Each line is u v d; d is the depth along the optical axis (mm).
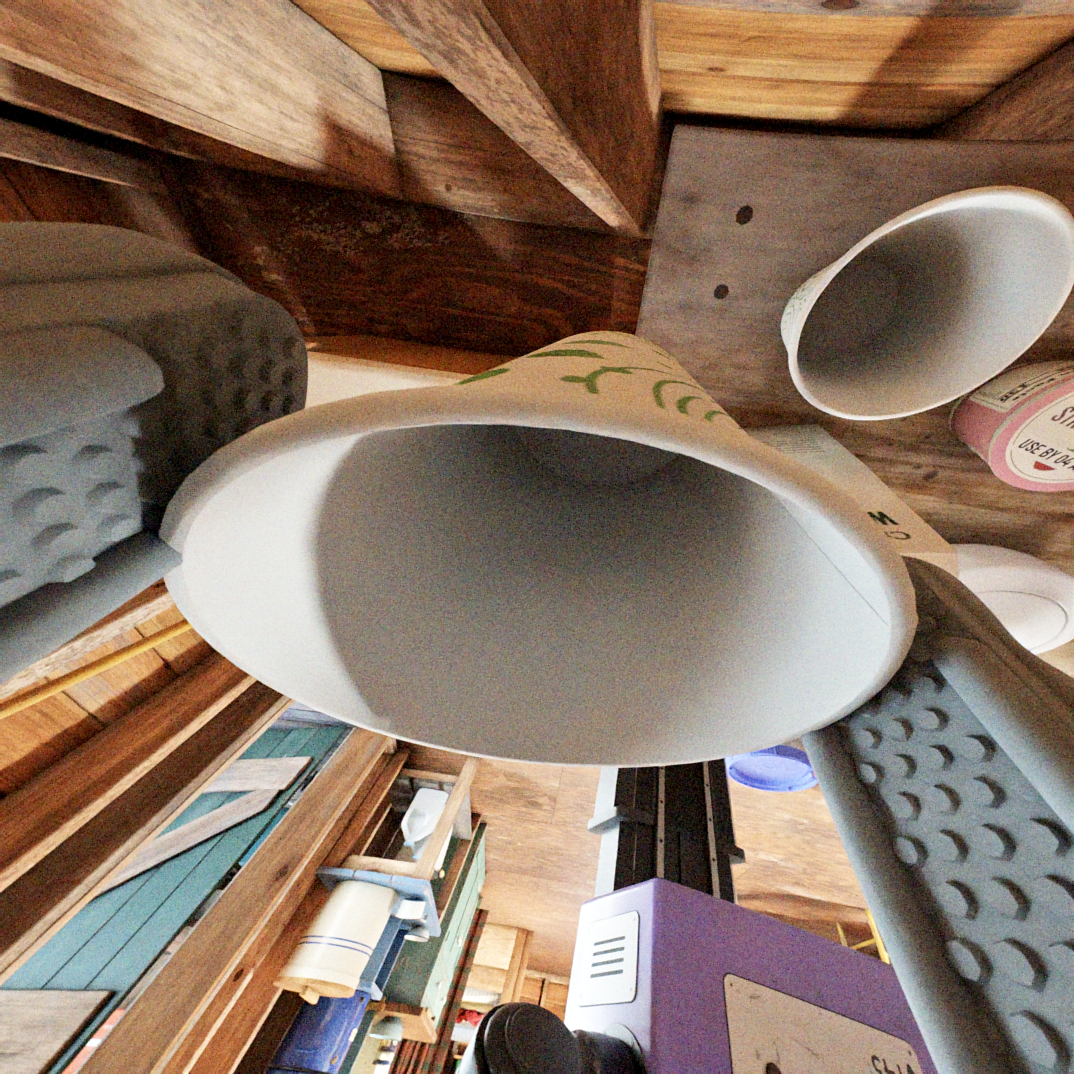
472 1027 5151
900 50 526
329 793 2076
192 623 55
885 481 326
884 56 539
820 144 226
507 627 100
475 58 208
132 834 1135
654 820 722
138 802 1190
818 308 259
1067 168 225
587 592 113
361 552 78
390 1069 3384
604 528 133
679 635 94
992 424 246
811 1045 446
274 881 1812
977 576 299
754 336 275
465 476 111
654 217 816
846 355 271
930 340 222
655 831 713
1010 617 303
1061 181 227
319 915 1948
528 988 5882
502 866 3617
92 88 459
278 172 858
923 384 206
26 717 1009
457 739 81
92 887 1091
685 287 264
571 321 971
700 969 446
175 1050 1543
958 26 485
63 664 887
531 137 306
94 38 444
